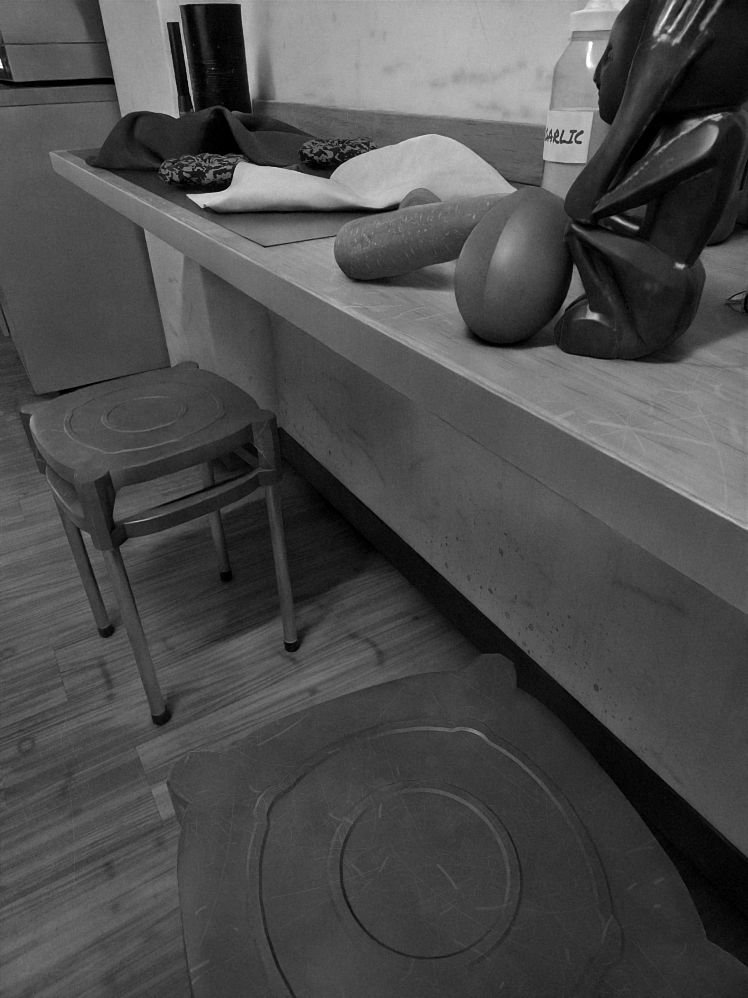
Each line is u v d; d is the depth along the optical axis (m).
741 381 0.311
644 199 0.293
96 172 0.939
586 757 0.490
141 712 1.117
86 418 0.979
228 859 0.437
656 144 0.489
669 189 0.289
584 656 0.965
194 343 1.702
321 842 0.445
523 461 0.307
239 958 0.389
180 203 0.718
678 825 0.891
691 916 0.399
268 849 0.442
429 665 1.187
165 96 1.331
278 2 1.144
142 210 0.753
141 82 1.434
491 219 0.333
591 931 0.396
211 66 1.122
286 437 1.747
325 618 1.292
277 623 1.284
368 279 0.459
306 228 0.601
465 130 0.826
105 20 1.522
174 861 0.908
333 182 0.664
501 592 1.102
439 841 0.443
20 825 0.956
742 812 0.796
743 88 0.267
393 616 1.292
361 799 0.469
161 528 0.919
